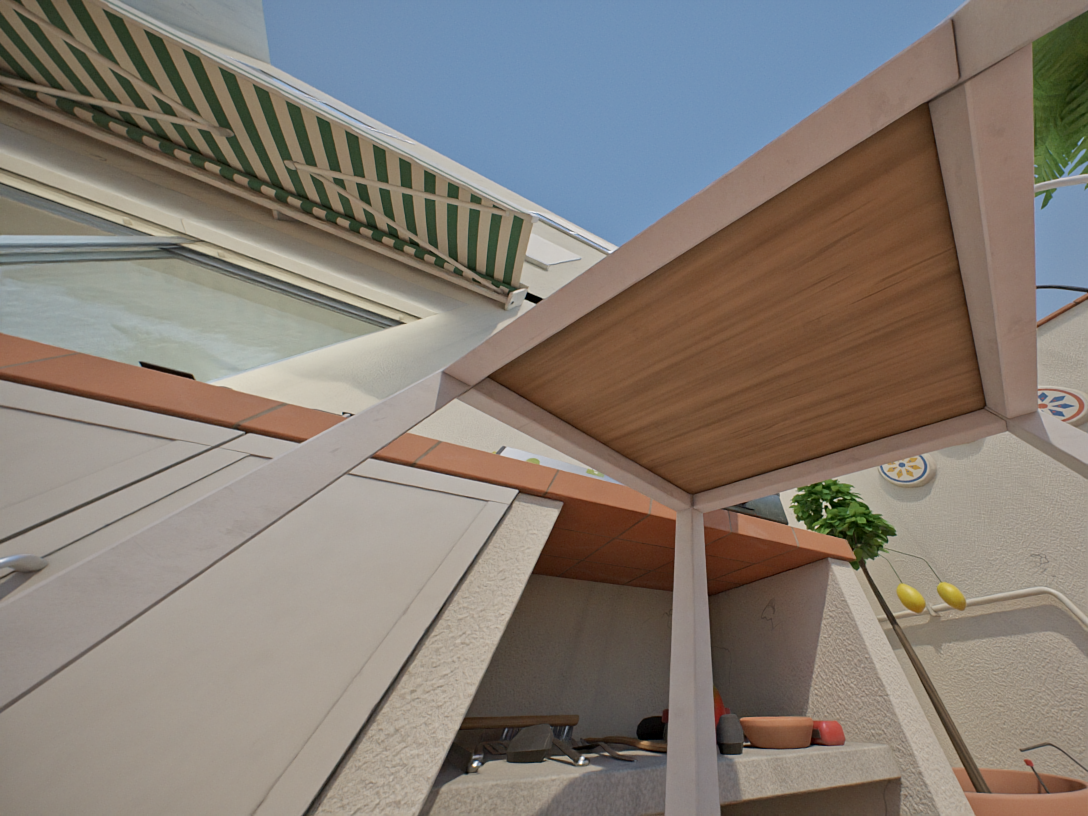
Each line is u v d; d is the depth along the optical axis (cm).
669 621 84.9
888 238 19.8
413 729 26.0
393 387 104.4
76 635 9.1
